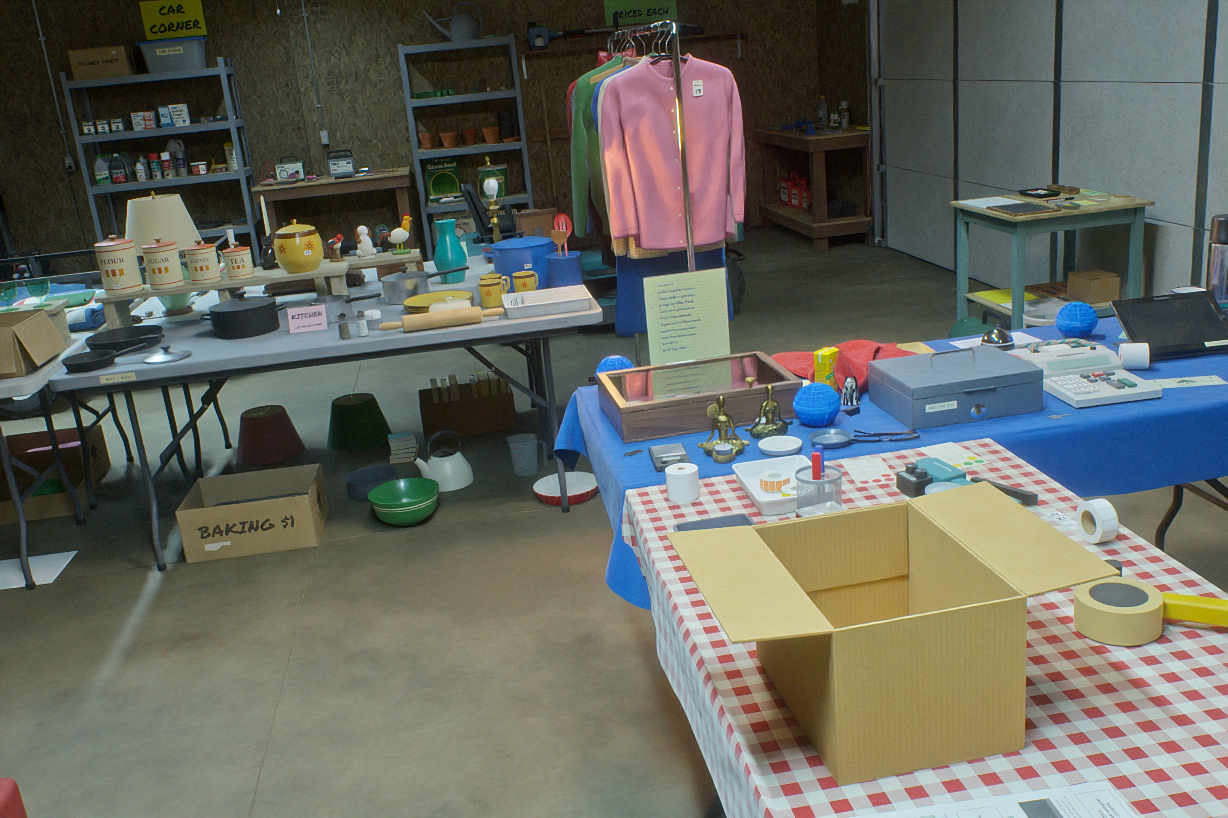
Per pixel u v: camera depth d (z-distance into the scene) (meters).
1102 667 1.486
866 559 1.573
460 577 3.694
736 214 4.018
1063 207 5.097
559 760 2.675
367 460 4.919
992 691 1.303
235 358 3.736
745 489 2.161
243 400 6.073
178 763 2.814
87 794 2.724
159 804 2.658
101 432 5.128
